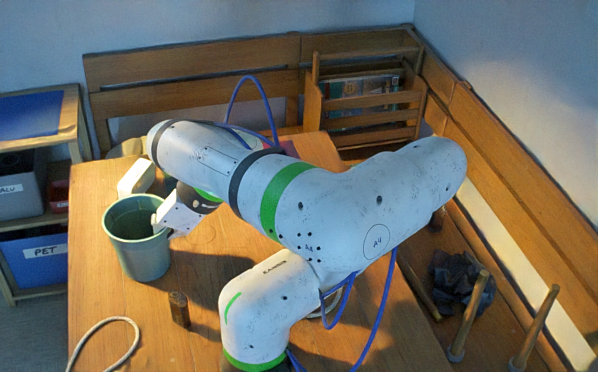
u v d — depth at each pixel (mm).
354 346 1313
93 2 1964
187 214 1293
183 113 2343
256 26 2192
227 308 1087
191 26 2122
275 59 2241
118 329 1319
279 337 1135
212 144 988
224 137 1127
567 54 1500
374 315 1381
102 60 2056
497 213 1859
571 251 1523
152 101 2211
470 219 2147
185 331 1326
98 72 2077
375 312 1388
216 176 942
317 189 786
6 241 2081
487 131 1854
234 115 2414
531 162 1671
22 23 1935
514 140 1751
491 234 2018
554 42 1543
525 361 1552
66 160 2306
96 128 2224
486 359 1611
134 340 1299
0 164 2200
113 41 2074
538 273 1682
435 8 2154
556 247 1611
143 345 1291
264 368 1174
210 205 1233
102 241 1526
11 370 2042
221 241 1545
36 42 1992
